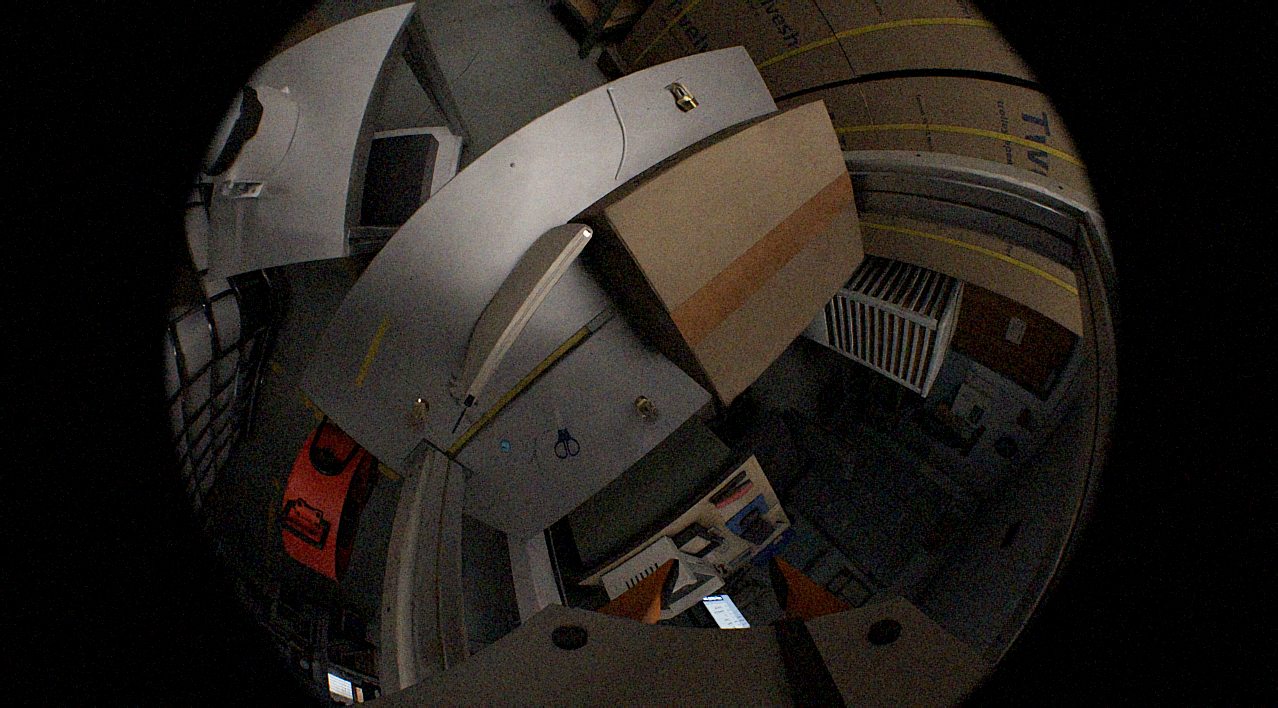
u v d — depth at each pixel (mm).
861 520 2078
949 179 172
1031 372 642
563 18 624
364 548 1074
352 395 308
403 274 300
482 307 368
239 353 288
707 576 784
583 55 732
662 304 259
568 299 417
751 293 295
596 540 884
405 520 253
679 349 343
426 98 592
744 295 292
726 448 906
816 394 2363
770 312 318
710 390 357
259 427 537
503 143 292
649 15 468
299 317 626
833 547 2141
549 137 313
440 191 282
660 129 365
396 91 507
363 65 112
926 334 658
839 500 2386
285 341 601
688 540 785
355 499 652
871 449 2523
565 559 868
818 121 244
